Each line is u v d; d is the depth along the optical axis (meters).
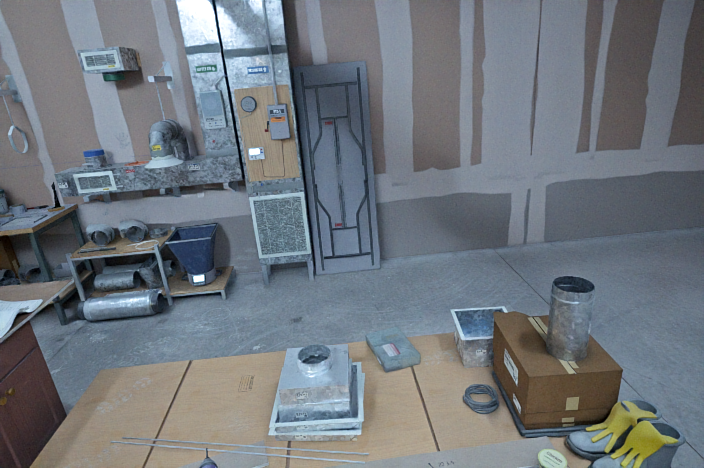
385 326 3.192
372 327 3.194
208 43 3.272
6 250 3.899
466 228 4.240
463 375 2.173
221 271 3.953
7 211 3.779
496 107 3.851
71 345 3.304
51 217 3.522
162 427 2.027
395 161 3.963
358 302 3.557
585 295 1.639
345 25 3.546
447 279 3.806
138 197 3.929
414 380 2.169
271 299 3.729
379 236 4.211
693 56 3.806
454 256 4.245
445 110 3.833
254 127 3.474
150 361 3.025
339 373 1.873
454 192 4.103
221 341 3.186
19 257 4.056
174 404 2.149
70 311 3.829
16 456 1.957
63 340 3.382
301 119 3.703
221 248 4.152
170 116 3.705
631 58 3.779
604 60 3.769
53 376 2.955
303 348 1.967
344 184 3.873
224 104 3.432
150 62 3.550
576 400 1.724
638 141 4.043
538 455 1.579
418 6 3.531
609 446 1.639
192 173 3.605
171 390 2.251
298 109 3.680
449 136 3.916
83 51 3.207
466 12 3.568
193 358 3.016
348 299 3.617
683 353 2.645
